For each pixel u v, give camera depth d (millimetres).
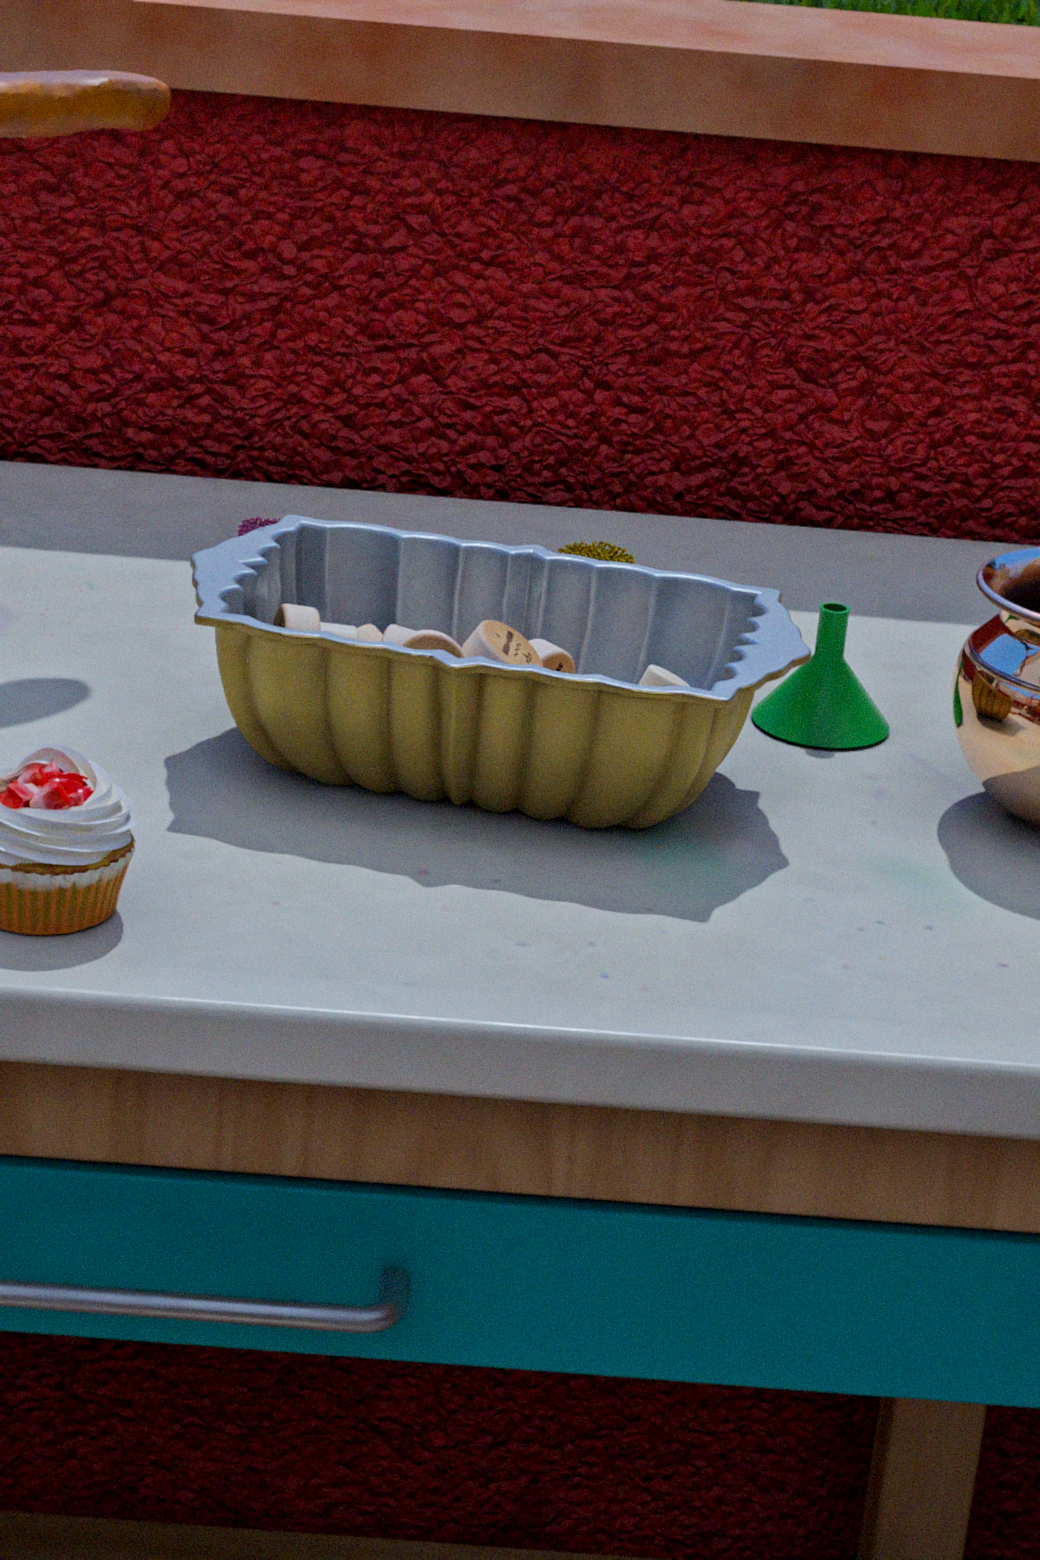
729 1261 1319
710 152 1724
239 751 1446
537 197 1733
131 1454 2017
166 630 1565
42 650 1531
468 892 1340
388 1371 1995
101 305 1755
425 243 1742
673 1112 1299
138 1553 1910
